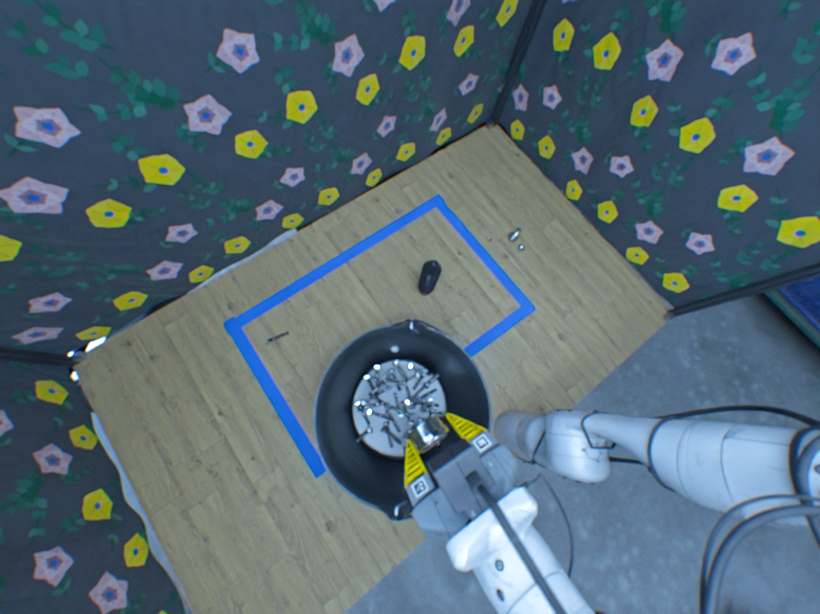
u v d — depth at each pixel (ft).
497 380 2.696
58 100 1.284
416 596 4.386
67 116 1.341
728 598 4.668
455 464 0.846
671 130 2.226
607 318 2.930
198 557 2.201
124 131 1.502
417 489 1.248
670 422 1.219
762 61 1.716
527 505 0.896
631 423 1.333
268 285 2.771
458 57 2.462
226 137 1.842
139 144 1.584
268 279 2.786
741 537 0.759
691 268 2.650
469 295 2.889
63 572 1.662
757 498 0.794
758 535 4.937
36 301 1.931
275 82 1.736
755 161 1.951
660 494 4.993
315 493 2.362
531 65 2.810
